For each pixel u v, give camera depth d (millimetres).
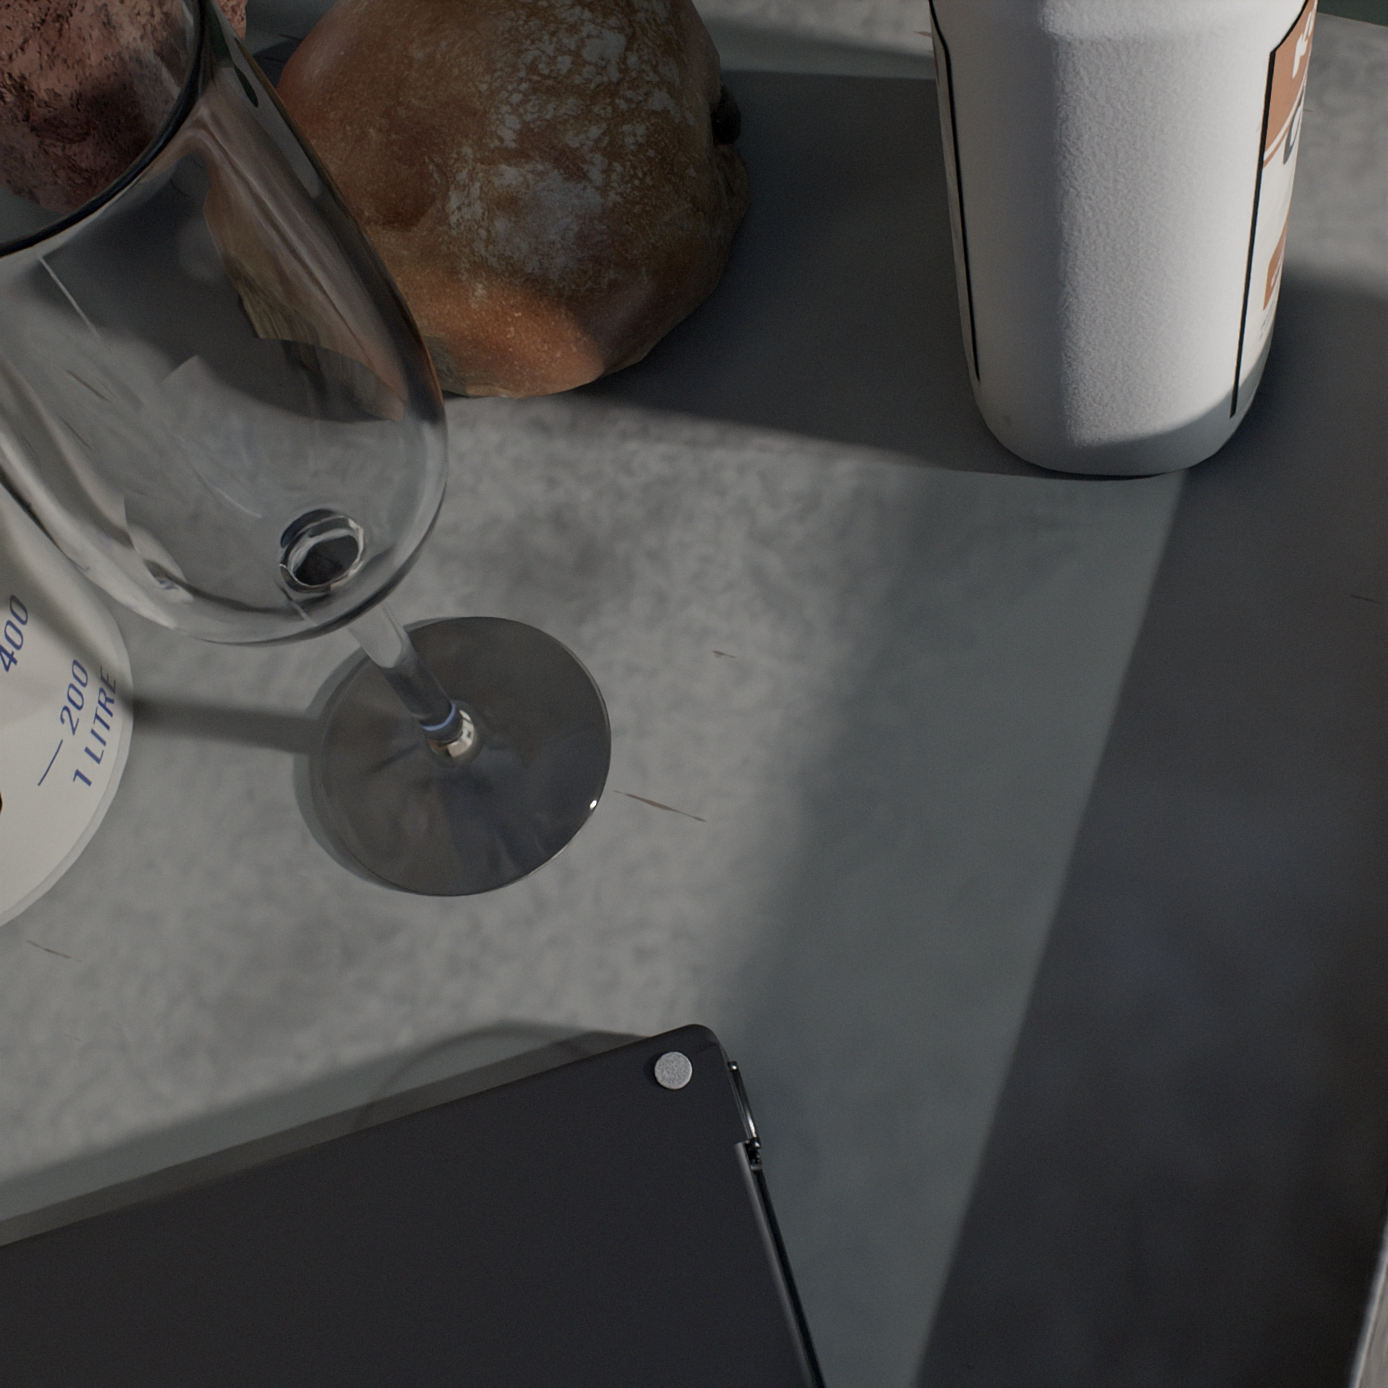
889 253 481
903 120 494
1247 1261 392
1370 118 476
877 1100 412
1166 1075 406
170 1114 432
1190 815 424
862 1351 396
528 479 474
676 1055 404
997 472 458
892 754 438
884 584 452
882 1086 413
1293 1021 406
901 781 435
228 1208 406
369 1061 430
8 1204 430
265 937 443
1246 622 437
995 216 380
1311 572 439
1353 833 418
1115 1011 412
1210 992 411
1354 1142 397
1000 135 358
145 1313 401
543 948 433
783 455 466
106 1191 428
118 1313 402
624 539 465
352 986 436
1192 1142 401
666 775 443
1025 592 446
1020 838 427
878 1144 409
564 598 462
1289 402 454
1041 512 453
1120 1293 393
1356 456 447
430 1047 429
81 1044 440
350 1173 405
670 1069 403
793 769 440
